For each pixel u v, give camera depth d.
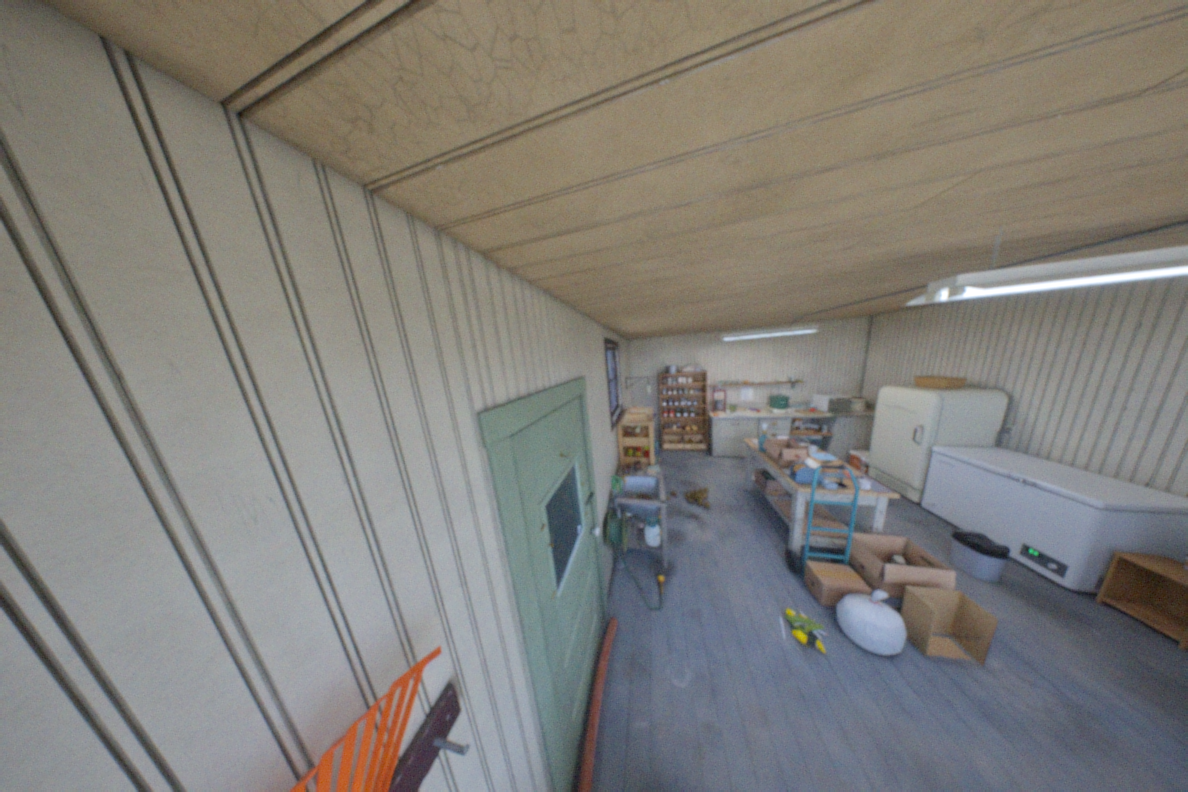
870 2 0.227
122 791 0.203
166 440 0.227
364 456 0.381
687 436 5.085
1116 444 1.891
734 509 3.009
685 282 1.111
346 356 0.364
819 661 1.525
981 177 0.508
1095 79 0.319
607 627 1.819
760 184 0.472
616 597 2.039
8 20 0.176
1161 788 1.028
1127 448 1.848
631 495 2.607
